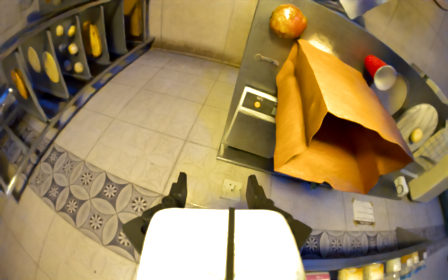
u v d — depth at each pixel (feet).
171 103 3.273
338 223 2.297
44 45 1.377
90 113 2.678
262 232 0.335
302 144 0.906
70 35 1.776
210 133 2.986
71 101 2.209
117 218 1.758
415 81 1.236
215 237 0.316
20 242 0.799
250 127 2.088
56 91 2.139
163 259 0.249
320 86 0.744
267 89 1.910
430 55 2.456
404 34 2.552
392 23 2.532
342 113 0.647
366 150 1.157
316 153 1.197
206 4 3.515
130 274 1.365
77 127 2.409
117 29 2.973
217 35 4.128
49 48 1.429
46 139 2.036
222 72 4.399
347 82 0.957
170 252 0.265
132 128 2.699
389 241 2.094
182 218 0.351
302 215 2.320
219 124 3.165
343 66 1.299
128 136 2.580
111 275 1.269
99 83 3.269
